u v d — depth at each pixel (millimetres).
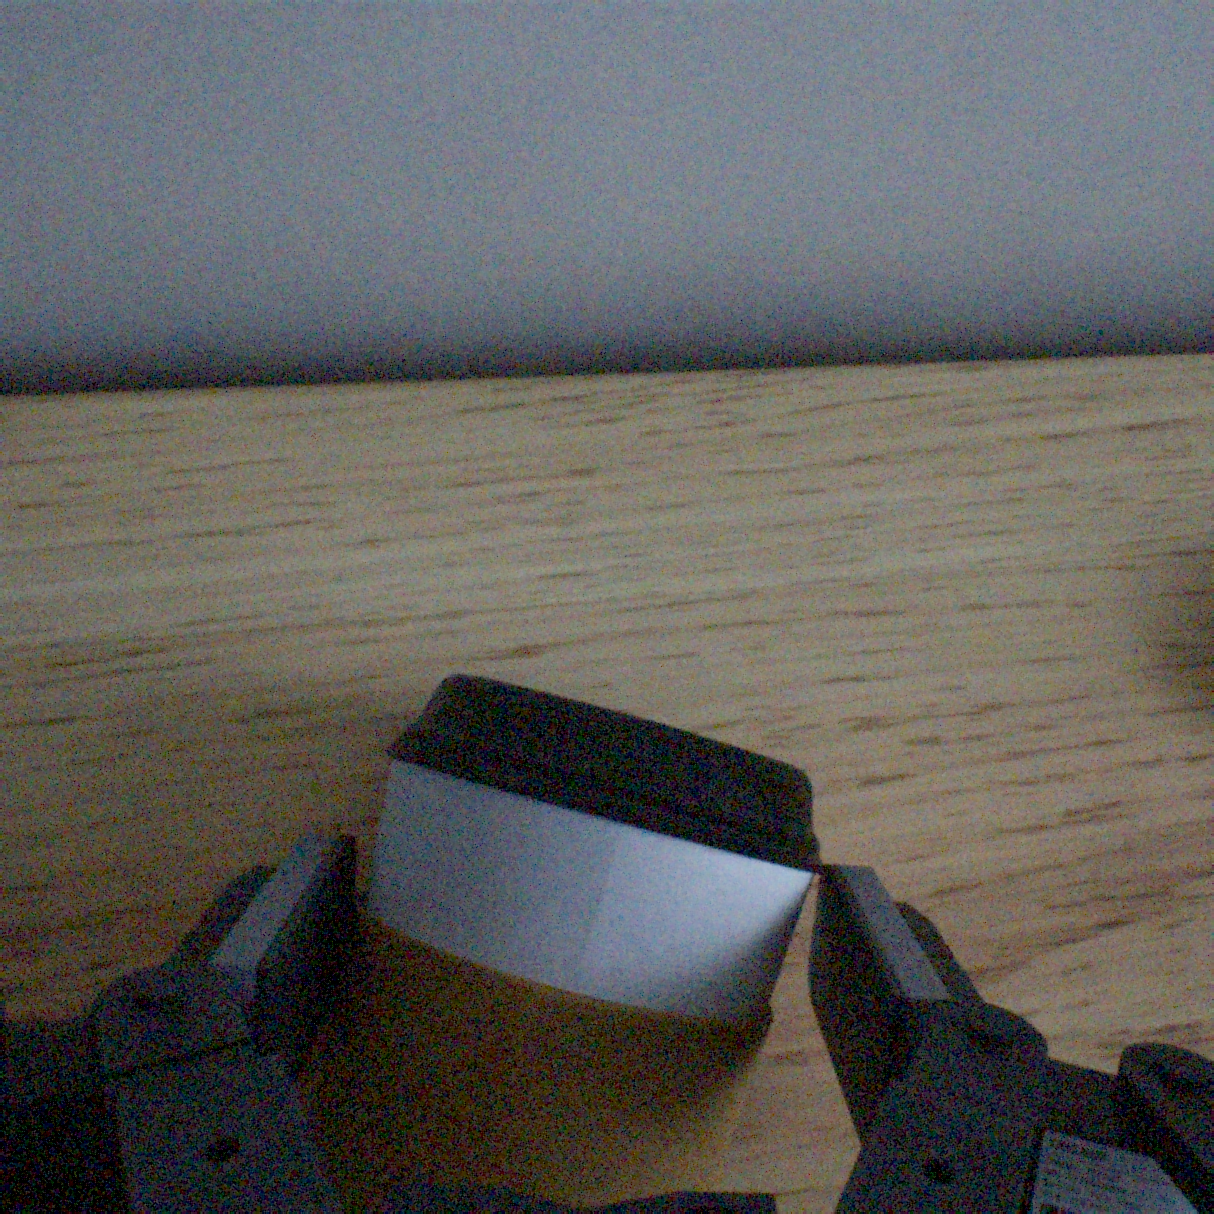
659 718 188
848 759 192
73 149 148
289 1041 114
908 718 197
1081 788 199
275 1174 69
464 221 176
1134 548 217
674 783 121
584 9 135
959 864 190
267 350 209
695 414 207
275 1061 81
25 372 205
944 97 162
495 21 135
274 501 186
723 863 121
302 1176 69
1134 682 208
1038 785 198
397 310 201
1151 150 183
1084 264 219
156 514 182
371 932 124
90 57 132
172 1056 87
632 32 140
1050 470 219
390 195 167
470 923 117
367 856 172
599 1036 114
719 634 195
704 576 197
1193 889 197
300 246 177
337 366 219
